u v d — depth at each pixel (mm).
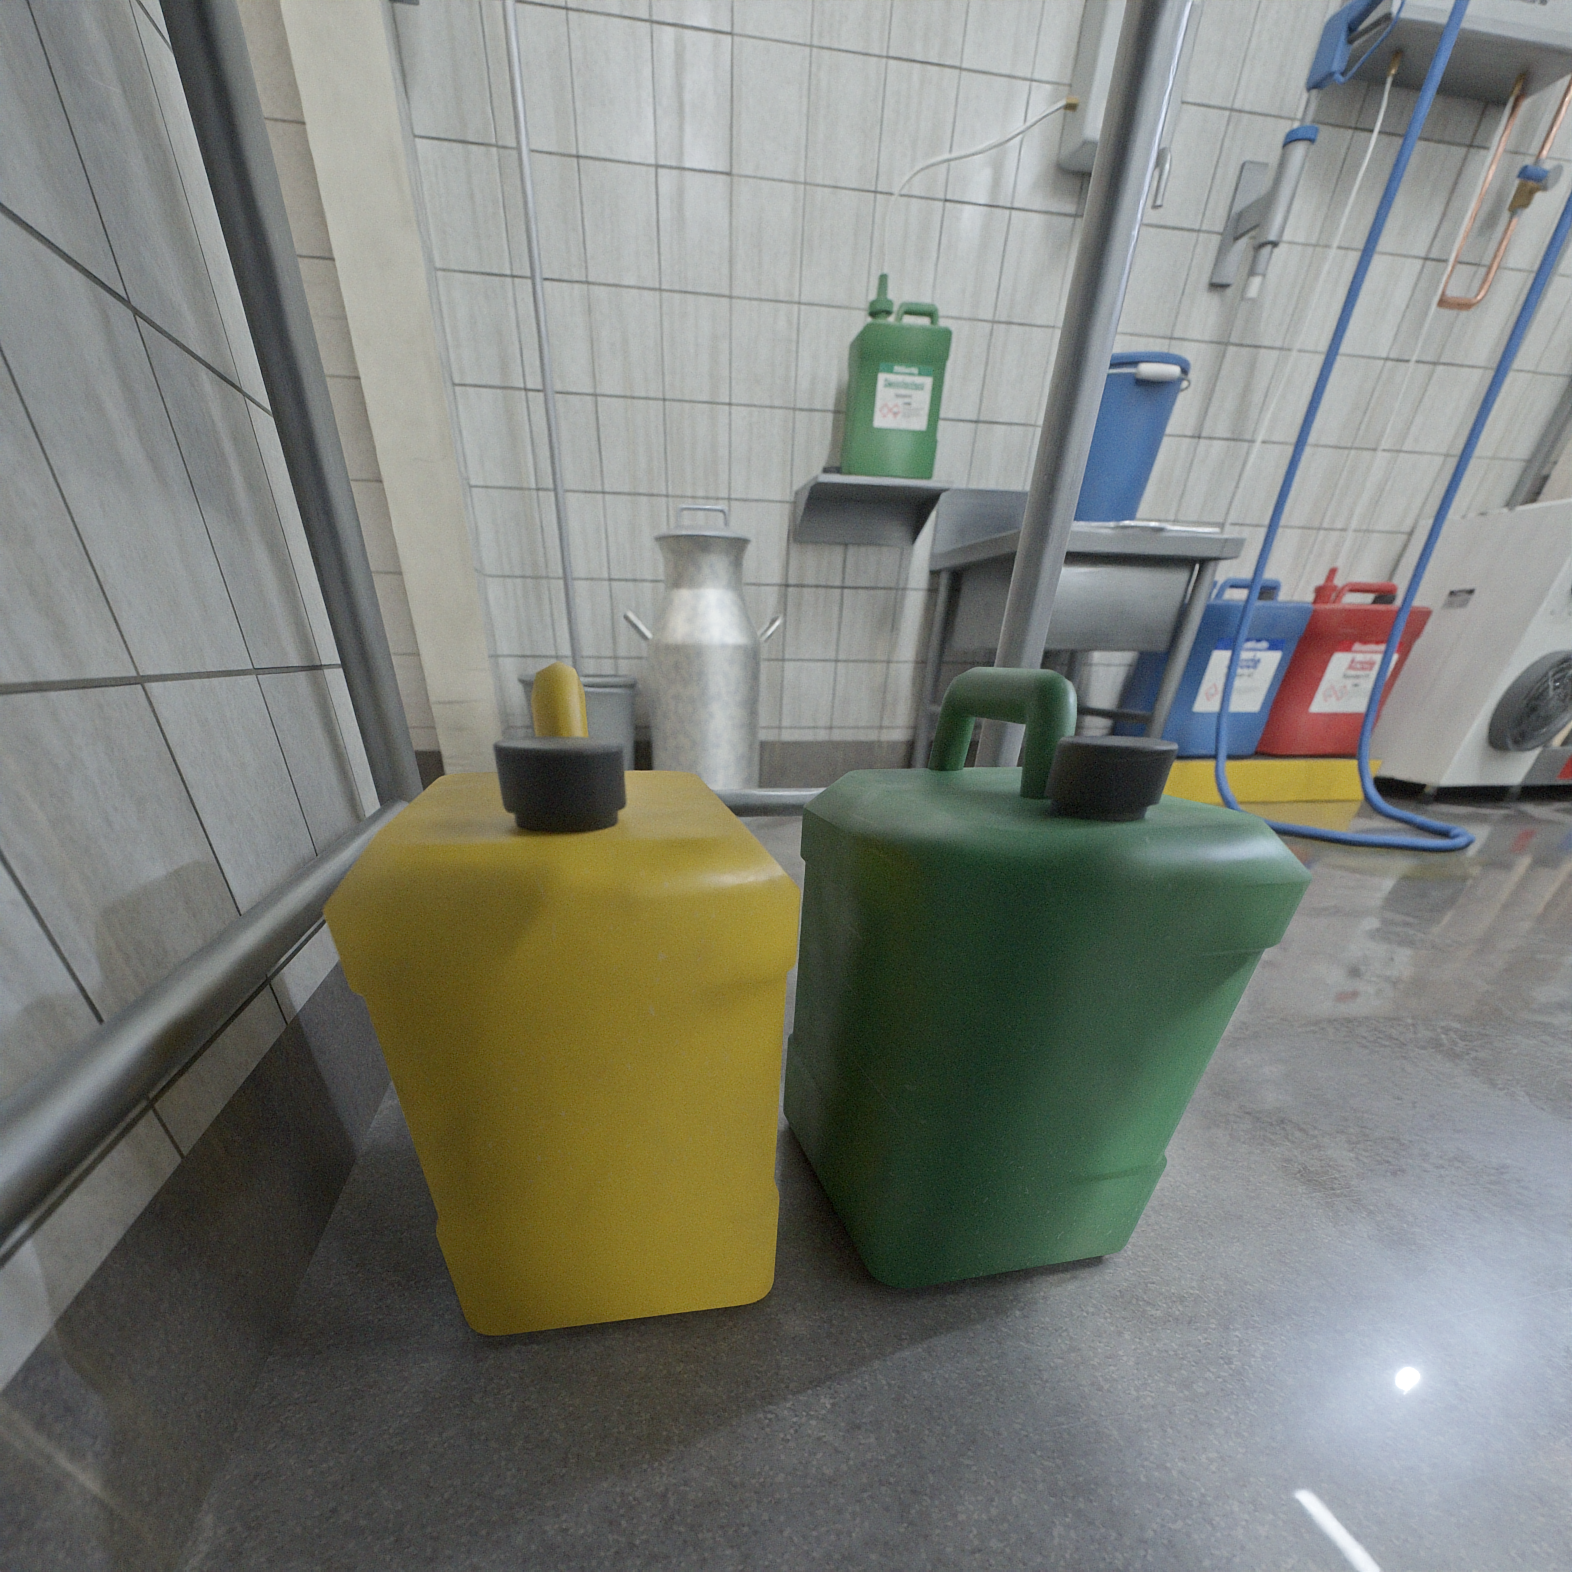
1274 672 1768
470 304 1375
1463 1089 641
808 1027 486
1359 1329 408
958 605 1728
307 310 435
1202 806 332
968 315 1503
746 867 264
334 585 502
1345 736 1897
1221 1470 336
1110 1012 324
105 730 303
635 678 1617
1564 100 1433
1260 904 302
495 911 247
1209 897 294
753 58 1260
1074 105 1321
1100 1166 390
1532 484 1840
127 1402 277
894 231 1413
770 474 1601
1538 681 1720
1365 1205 502
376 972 252
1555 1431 356
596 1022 282
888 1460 338
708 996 283
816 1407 361
